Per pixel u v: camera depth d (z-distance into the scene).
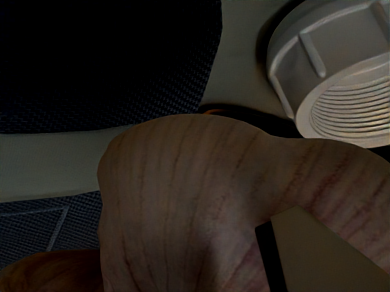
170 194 0.095
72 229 0.257
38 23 0.179
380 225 0.095
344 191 0.096
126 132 0.106
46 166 0.216
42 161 0.214
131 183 0.097
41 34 0.181
